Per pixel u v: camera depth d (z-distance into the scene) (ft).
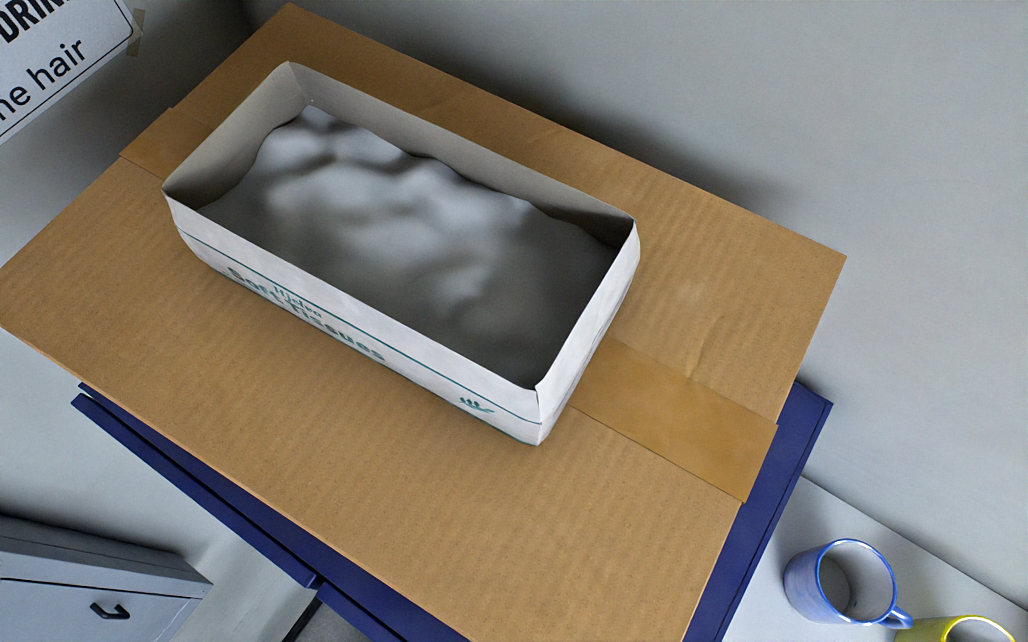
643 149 1.688
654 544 1.078
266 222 1.203
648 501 1.108
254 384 1.192
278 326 1.242
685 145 1.592
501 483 1.119
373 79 1.514
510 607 1.036
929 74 1.129
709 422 1.167
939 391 1.760
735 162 1.542
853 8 1.116
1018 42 1.014
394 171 1.286
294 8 1.614
